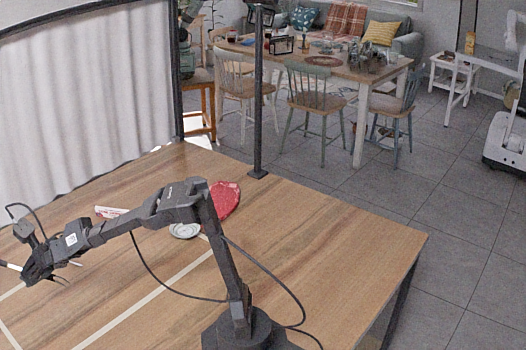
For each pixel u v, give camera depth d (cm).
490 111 465.7
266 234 134.9
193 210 72.9
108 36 146.2
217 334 91.8
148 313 104.7
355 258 125.2
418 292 220.2
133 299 108.6
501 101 502.2
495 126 328.4
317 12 588.0
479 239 258.7
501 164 330.2
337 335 100.1
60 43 130.4
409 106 331.0
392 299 216.5
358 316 105.4
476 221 276.1
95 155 160.2
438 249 251.5
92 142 157.2
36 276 86.4
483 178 327.7
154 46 165.5
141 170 167.9
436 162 349.7
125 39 151.9
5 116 121.3
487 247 251.1
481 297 213.1
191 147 185.7
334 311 107.1
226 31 424.3
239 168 170.5
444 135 398.4
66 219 137.9
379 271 120.1
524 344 176.8
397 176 328.3
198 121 412.3
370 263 123.2
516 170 322.6
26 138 131.2
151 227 73.7
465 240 258.3
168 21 167.0
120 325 100.3
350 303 109.5
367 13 553.2
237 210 145.8
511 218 278.0
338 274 119.3
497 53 399.2
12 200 131.4
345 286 115.1
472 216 281.4
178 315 104.8
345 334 100.3
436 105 470.1
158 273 118.0
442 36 529.2
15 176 131.0
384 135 352.4
